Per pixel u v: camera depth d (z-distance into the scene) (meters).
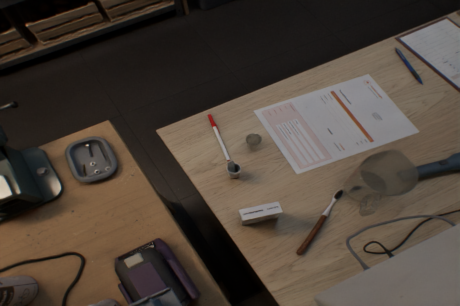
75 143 0.783
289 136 0.838
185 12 2.073
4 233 0.725
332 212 0.764
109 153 0.771
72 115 1.844
